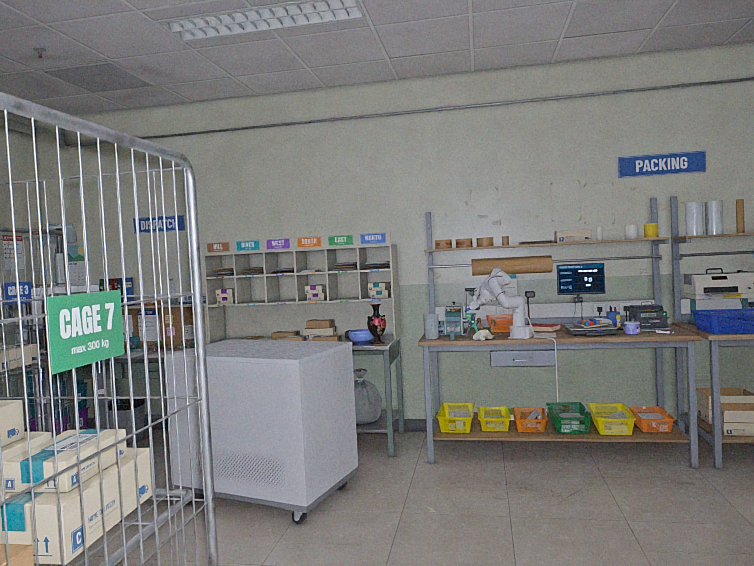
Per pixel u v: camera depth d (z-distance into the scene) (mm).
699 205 4002
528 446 4171
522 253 4457
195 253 1324
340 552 2796
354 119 4659
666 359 4295
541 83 4377
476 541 2837
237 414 3199
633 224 4298
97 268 5153
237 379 3186
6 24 3217
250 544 2921
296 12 3267
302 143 4749
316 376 3163
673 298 4249
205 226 4941
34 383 3774
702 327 3750
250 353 3298
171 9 3132
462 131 4503
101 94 4576
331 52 3904
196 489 3358
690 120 4195
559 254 4406
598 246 4351
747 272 3967
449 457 4027
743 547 2659
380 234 4324
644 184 4272
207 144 4906
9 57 3705
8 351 3021
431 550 2772
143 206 5042
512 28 3641
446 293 4580
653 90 4233
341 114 4677
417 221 4599
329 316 4736
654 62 4223
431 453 3925
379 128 4624
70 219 5183
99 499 1114
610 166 4311
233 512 3308
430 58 4120
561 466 3757
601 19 3570
